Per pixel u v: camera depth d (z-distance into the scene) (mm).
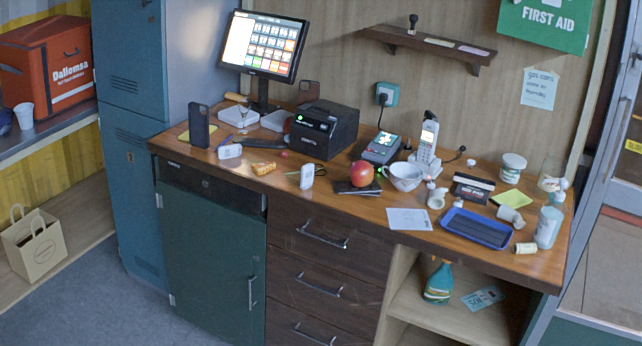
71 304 2120
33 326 1955
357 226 1356
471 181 1480
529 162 1597
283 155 1576
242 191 1529
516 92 1526
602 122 1481
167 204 1750
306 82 1895
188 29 1667
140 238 2094
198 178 1603
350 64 1776
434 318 1465
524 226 1348
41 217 1853
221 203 1633
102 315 2093
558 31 1274
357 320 1535
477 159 1678
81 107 1891
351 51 1753
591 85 1361
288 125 1683
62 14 1981
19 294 1794
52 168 2395
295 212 1470
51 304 2096
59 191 2473
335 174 1530
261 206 1532
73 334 1965
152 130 1767
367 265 1423
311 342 1687
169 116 1724
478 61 1398
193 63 1751
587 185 1481
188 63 1726
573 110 1451
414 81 1687
